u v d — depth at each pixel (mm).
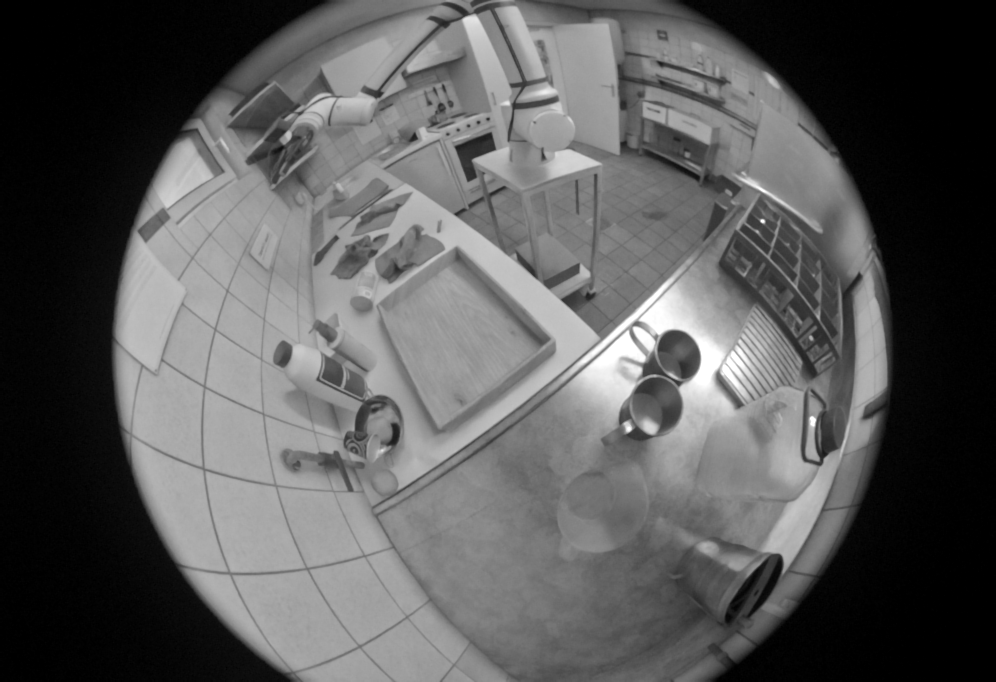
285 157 314
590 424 456
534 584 337
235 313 348
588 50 1201
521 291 616
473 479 456
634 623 234
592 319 1539
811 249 349
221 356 264
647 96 1715
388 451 482
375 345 648
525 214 871
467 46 937
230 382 268
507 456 463
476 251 713
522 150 784
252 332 396
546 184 780
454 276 676
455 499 444
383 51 730
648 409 437
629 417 373
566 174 768
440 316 626
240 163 452
